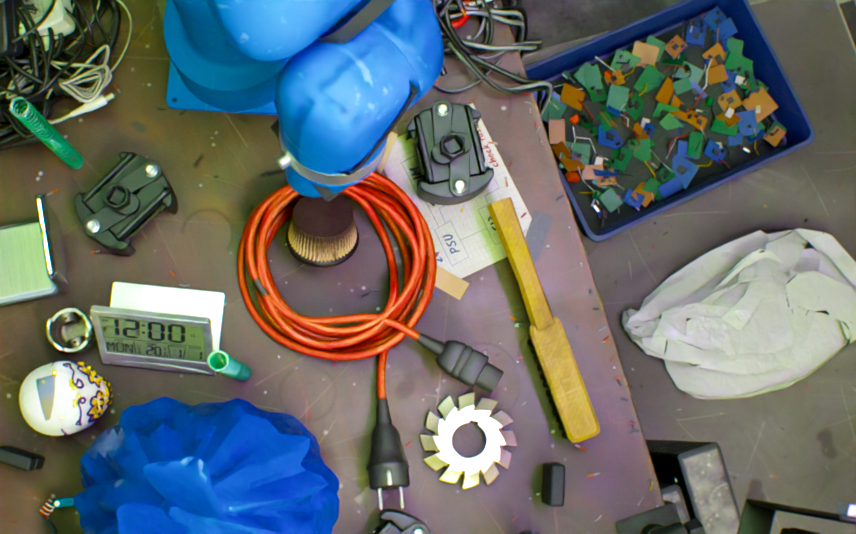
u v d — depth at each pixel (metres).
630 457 1.098
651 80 1.855
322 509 1.006
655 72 1.853
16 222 1.097
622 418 1.102
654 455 1.356
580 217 1.768
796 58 1.913
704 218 1.866
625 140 1.845
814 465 1.821
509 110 1.137
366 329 1.062
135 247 1.100
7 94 1.081
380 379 1.078
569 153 1.824
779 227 1.871
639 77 1.850
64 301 1.090
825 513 0.779
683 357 1.775
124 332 1.034
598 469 1.094
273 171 1.117
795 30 1.920
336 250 1.054
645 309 1.802
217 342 1.090
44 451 1.069
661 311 1.802
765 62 1.850
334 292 1.104
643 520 1.084
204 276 1.100
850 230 1.877
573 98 1.842
